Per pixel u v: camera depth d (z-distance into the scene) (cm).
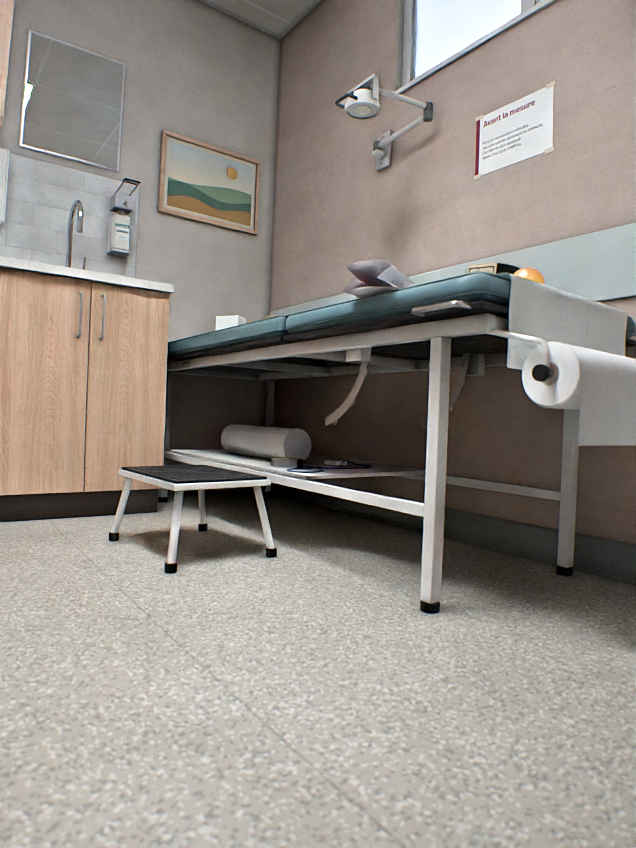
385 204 226.2
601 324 128.2
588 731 71.3
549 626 110.0
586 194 156.3
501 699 79.9
